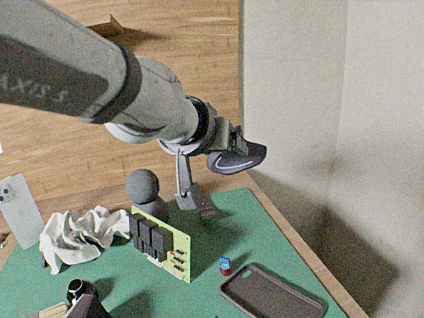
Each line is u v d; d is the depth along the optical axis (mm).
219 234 418
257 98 677
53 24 51
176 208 491
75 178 519
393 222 673
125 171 583
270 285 314
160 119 148
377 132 681
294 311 273
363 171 775
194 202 236
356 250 868
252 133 722
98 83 87
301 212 975
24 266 269
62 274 281
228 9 506
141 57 146
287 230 440
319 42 669
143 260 343
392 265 689
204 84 577
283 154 806
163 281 309
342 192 907
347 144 830
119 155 557
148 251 324
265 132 740
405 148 590
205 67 557
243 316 267
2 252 283
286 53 646
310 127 804
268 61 637
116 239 382
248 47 594
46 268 282
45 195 488
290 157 825
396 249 669
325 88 757
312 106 769
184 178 239
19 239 290
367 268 814
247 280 322
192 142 234
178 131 203
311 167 887
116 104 110
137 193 370
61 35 56
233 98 629
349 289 936
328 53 700
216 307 278
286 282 321
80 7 344
